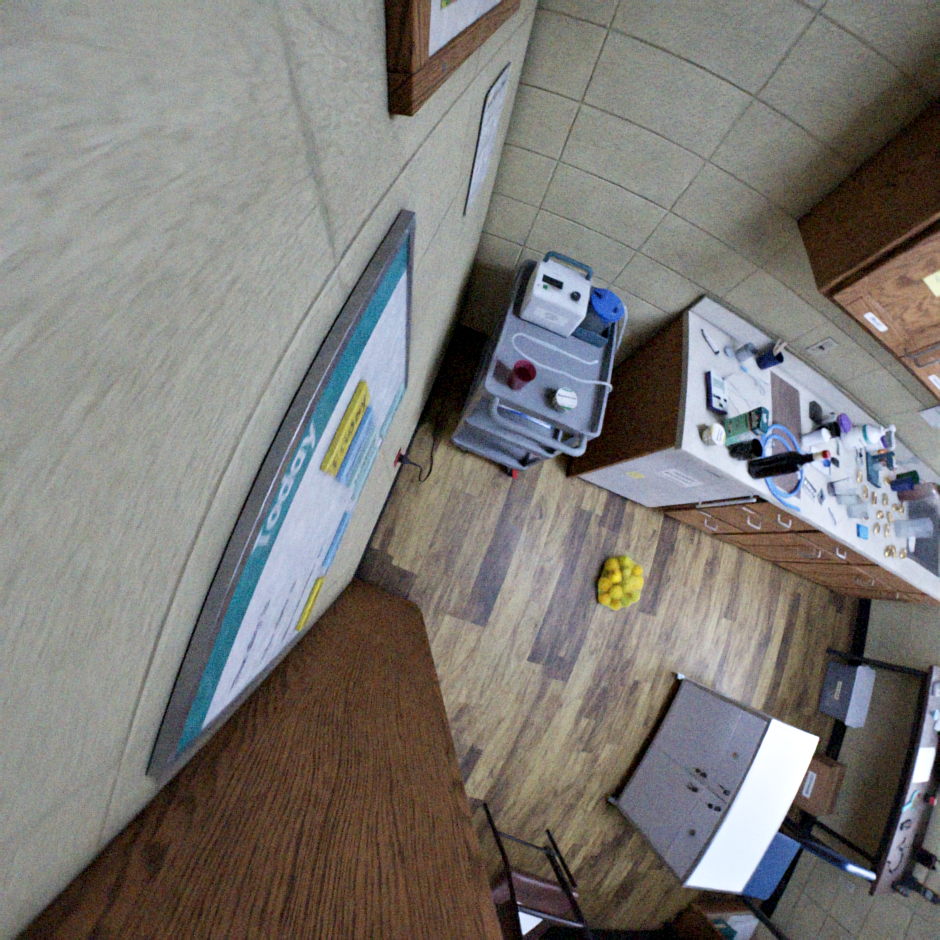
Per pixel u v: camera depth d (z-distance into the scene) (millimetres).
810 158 410
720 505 1207
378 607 1317
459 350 2017
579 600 1638
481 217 1036
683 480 1200
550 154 824
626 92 554
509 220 1139
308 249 190
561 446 960
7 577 72
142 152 71
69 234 64
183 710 198
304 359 251
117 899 101
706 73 413
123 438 113
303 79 110
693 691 1293
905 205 255
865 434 780
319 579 579
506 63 440
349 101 148
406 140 241
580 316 961
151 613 160
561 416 1031
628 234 943
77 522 100
